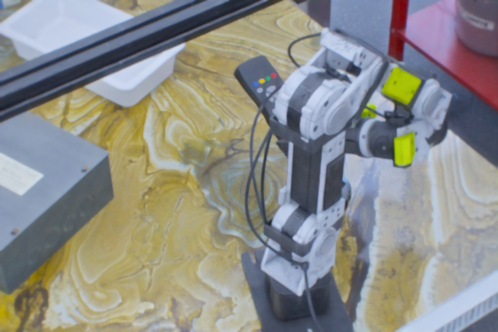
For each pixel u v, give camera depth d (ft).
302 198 5.107
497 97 9.389
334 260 5.360
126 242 5.861
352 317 5.496
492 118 10.273
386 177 6.184
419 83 5.145
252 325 5.468
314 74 4.687
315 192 5.014
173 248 5.829
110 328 5.462
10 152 5.870
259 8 3.540
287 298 5.316
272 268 5.353
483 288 5.629
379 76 4.748
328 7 10.130
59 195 5.642
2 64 6.922
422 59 10.890
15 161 5.820
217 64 6.897
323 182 4.931
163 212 6.012
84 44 3.287
